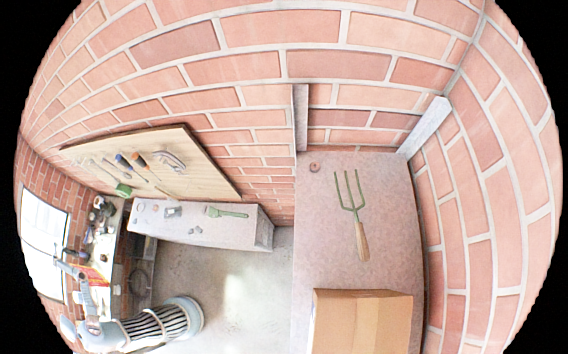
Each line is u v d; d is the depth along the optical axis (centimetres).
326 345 28.7
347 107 47.1
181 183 93.6
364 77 37.5
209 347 154.5
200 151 63.9
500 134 21.6
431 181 46.4
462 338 22.4
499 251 20.6
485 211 26.1
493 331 13.9
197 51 32.4
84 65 27.0
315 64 35.8
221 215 125.2
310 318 41.3
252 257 193.7
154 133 53.5
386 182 55.5
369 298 31.6
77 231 110.4
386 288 43.6
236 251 197.0
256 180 93.7
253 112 50.3
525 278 11.6
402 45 28.8
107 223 125.0
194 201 134.7
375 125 52.1
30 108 23.9
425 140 46.7
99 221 126.1
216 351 152.7
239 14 26.2
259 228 145.1
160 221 125.8
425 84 36.1
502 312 14.2
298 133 53.7
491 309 17.9
